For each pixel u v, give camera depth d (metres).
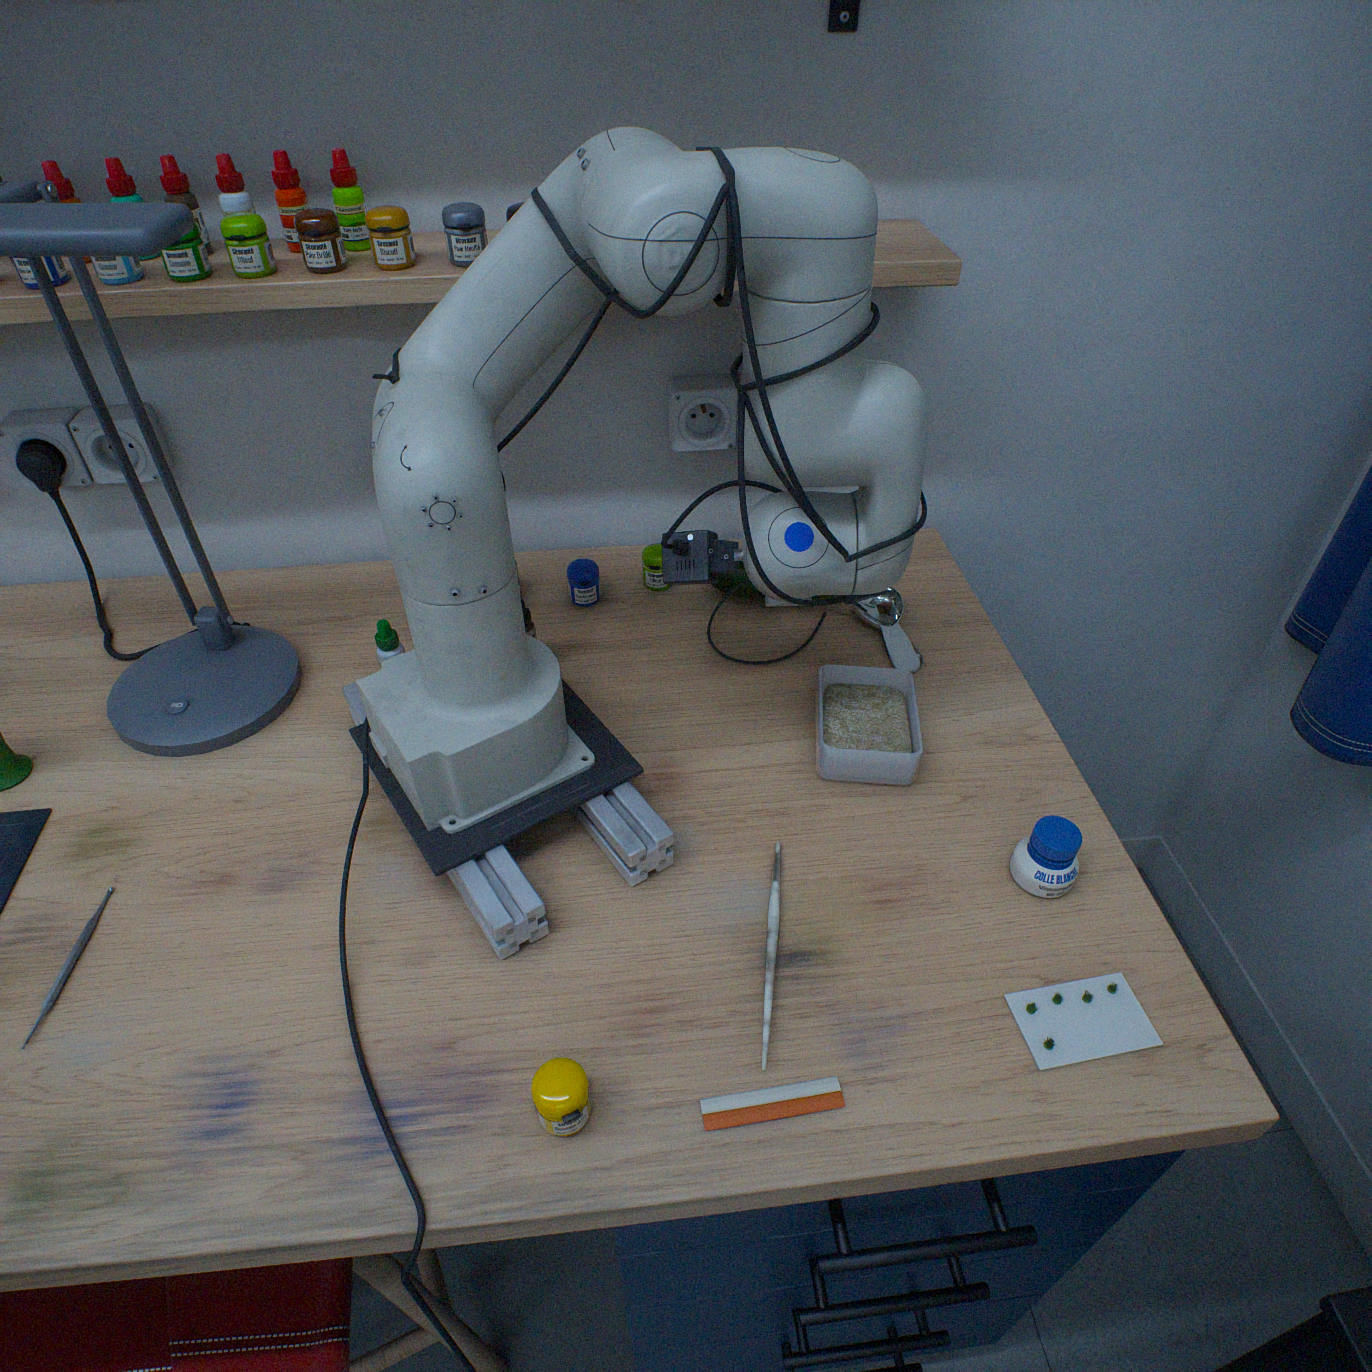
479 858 0.664
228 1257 0.505
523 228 0.576
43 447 0.843
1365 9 0.764
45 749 0.790
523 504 0.999
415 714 0.651
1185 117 0.810
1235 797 1.378
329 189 0.771
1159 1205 1.210
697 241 0.468
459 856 0.649
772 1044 0.594
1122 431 1.025
